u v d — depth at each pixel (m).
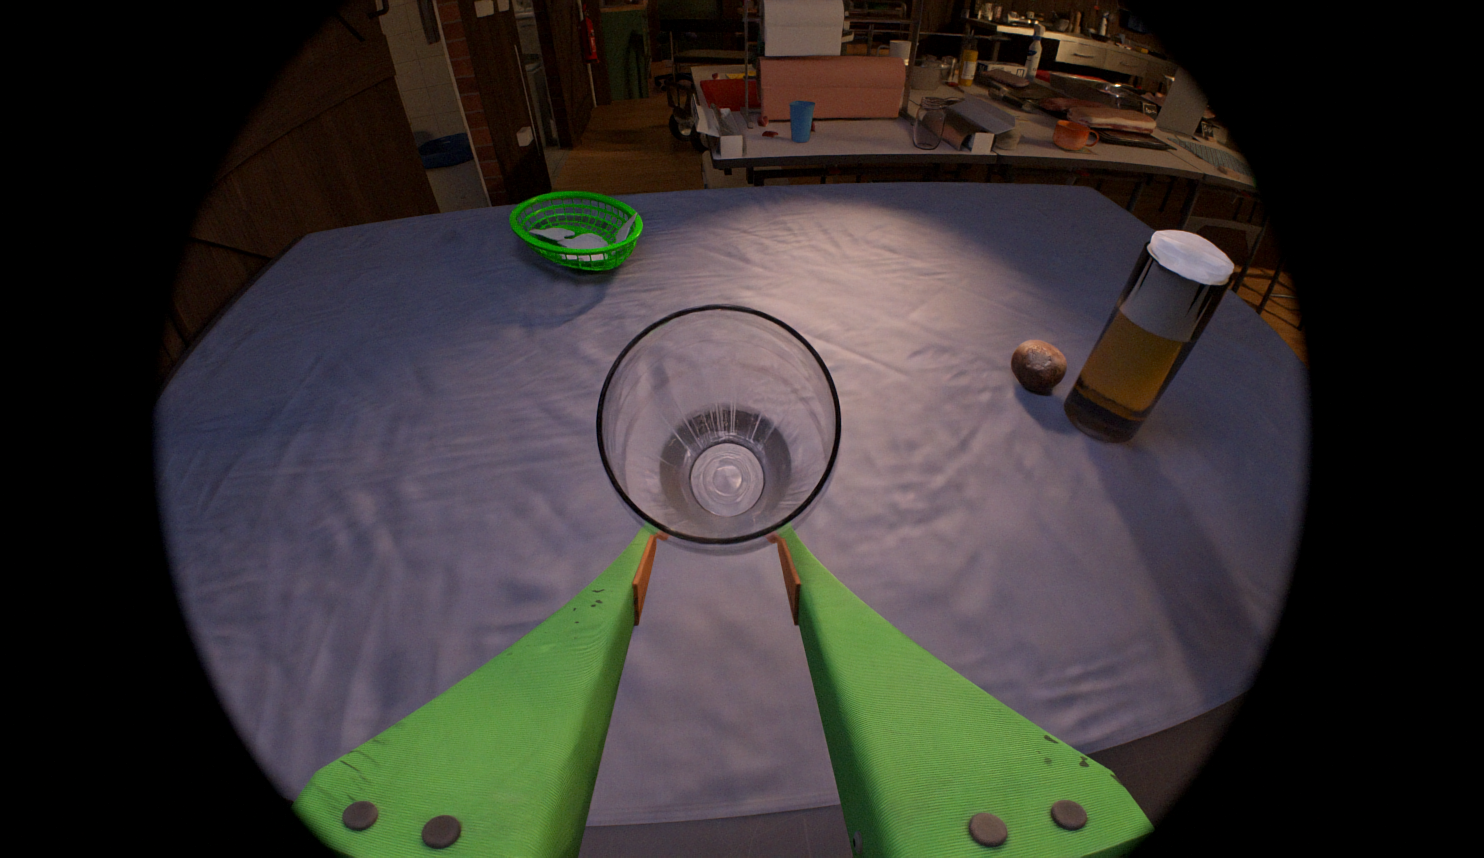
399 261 0.674
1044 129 1.547
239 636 0.291
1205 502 0.355
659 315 0.550
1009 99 1.783
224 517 0.362
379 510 0.369
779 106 1.480
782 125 1.499
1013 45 3.698
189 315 0.660
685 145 3.828
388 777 0.055
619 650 0.098
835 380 0.466
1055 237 0.685
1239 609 0.290
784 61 1.408
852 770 0.067
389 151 1.292
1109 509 0.355
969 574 0.324
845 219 0.721
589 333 0.528
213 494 0.379
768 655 0.291
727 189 0.814
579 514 0.365
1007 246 0.661
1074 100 1.684
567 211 0.768
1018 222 0.720
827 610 0.102
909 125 1.510
